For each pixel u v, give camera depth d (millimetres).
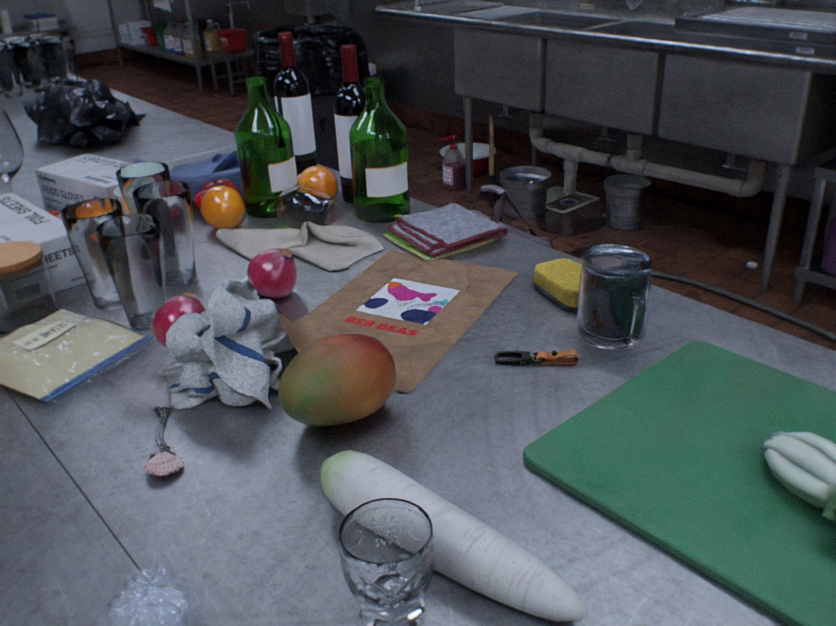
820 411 903
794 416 897
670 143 4061
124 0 8226
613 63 3299
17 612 711
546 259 1332
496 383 1006
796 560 709
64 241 1277
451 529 705
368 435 921
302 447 906
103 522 821
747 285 3228
